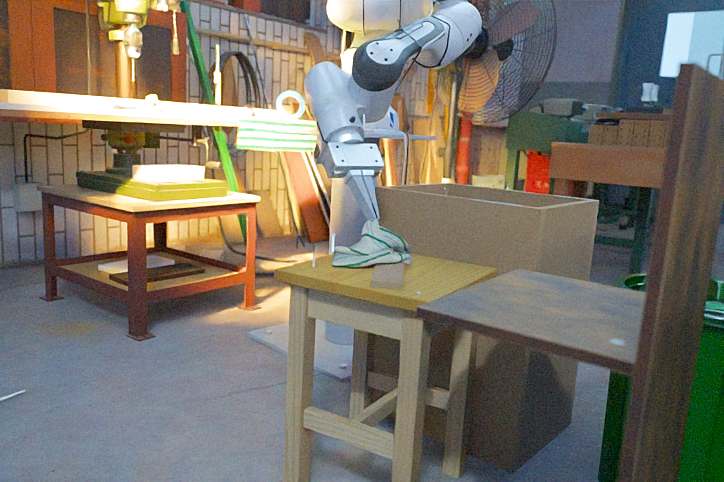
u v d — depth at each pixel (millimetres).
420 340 942
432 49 1283
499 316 765
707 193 735
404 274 1063
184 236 3294
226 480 1148
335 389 1571
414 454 982
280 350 1796
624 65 5635
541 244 1150
